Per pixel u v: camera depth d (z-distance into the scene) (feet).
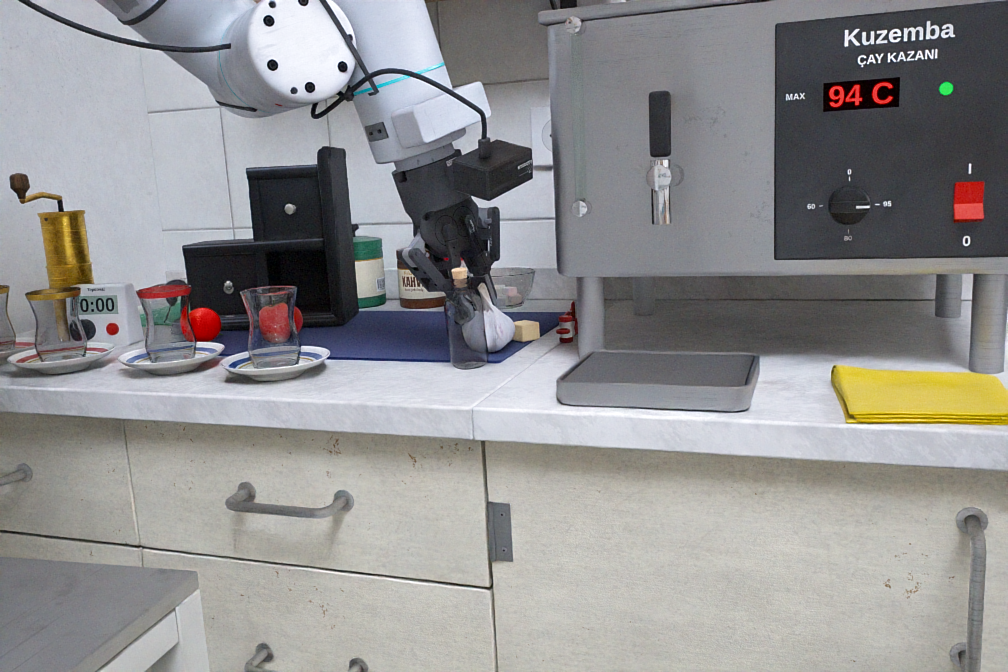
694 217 2.718
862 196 2.476
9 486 3.300
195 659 2.449
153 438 3.023
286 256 4.091
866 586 2.313
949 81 2.408
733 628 2.457
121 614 2.232
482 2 4.241
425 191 2.915
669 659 2.540
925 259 2.525
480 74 4.313
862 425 2.171
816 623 2.376
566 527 2.568
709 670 2.506
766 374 2.708
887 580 2.292
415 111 2.701
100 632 2.148
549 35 2.778
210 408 2.822
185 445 2.983
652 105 2.471
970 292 3.760
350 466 2.777
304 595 2.937
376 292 4.462
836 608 2.350
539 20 2.748
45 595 2.358
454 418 2.537
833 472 2.284
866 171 2.519
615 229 2.807
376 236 4.672
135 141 4.928
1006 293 2.542
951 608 2.252
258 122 4.776
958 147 2.431
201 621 2.476
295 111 4.689
